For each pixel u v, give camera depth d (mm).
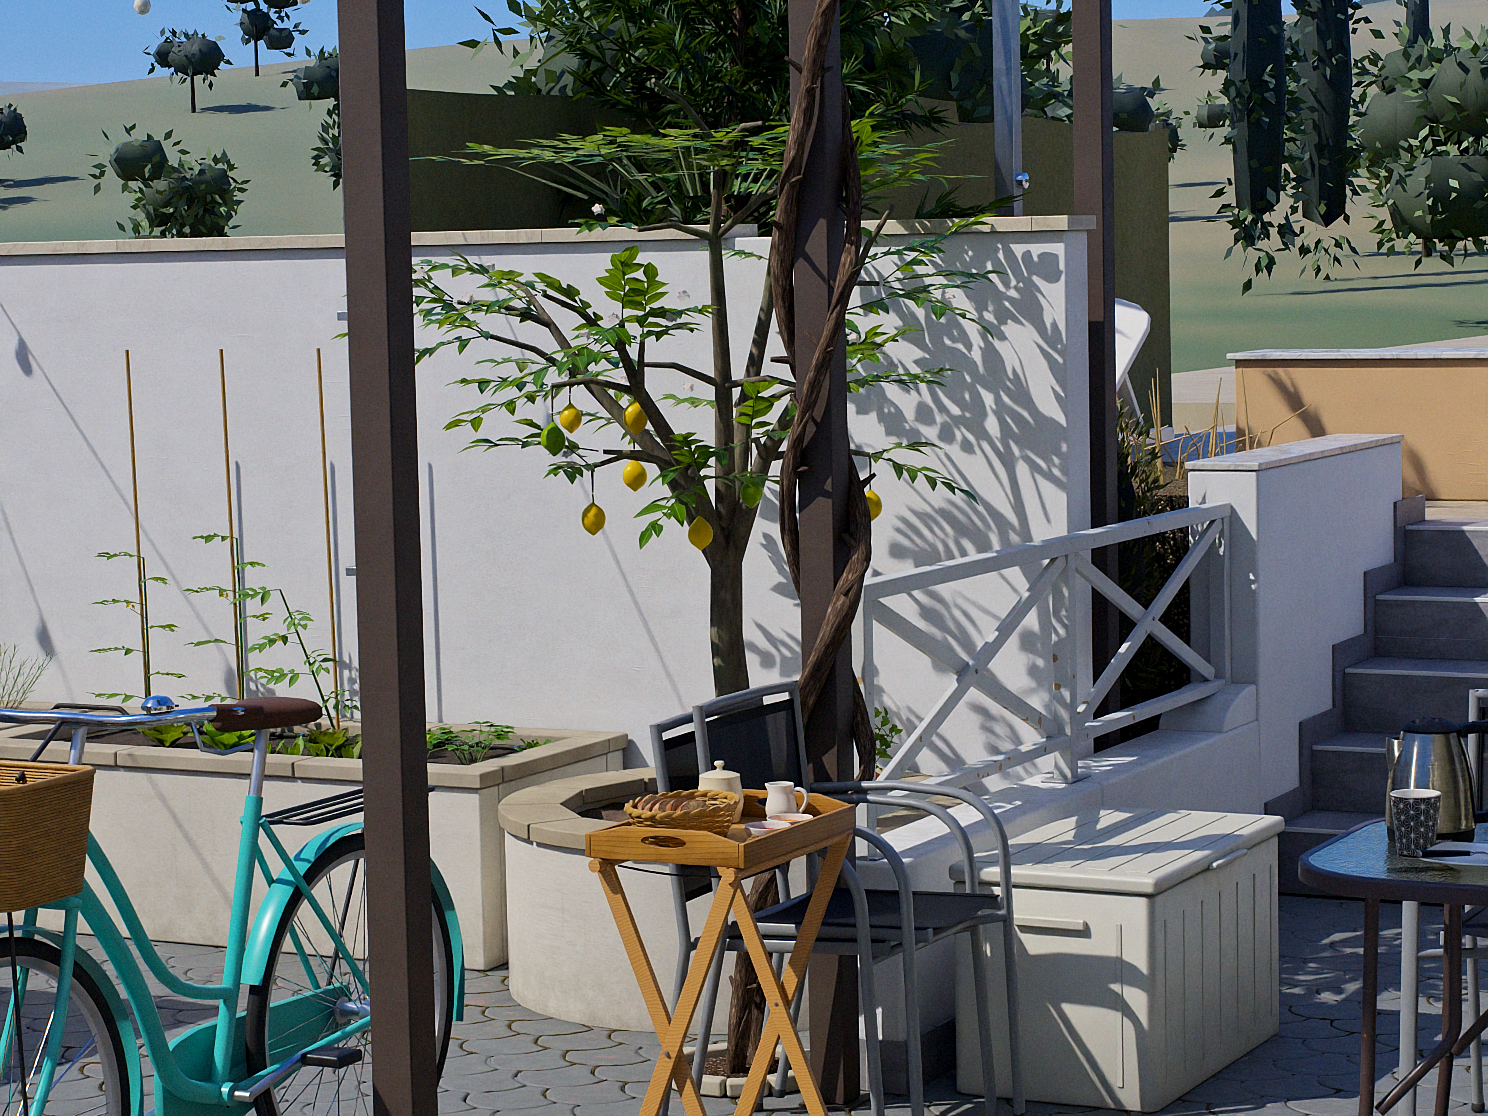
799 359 6952
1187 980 7109
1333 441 9947
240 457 9588
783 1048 7003
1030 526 8496
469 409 9224
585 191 10426
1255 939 7479
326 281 9400
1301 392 11362
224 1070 6133
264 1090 6140
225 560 9645
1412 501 10317
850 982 7073
